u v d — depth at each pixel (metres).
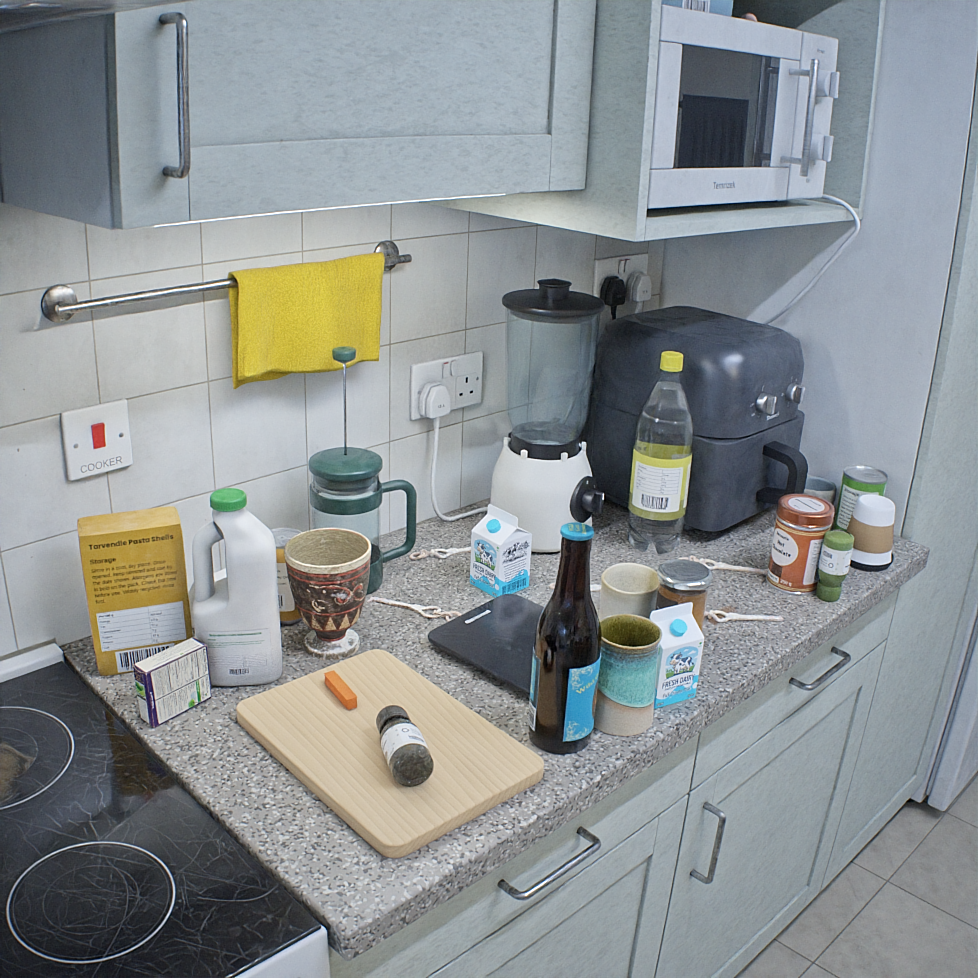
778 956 1.932
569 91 1.135
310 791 1.020
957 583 1.969
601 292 1.757
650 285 1.815
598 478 1.719
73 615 1.243
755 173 1.361
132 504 1.258
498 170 1.098
